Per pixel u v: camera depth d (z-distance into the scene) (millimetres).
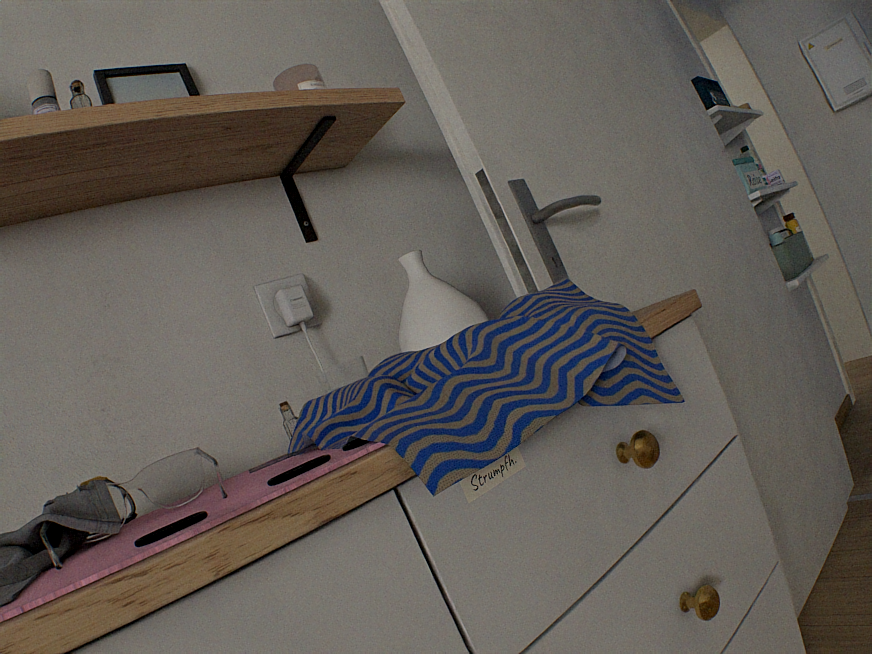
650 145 1259
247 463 744
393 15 915
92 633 229
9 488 565
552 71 1103
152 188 736
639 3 1591
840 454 1552
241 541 284
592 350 446
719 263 1298
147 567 254
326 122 765
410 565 350
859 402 2183
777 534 1146
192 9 874
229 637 276
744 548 581
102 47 763
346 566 326
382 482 341
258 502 308
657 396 471
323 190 934
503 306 1099
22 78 679
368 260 948
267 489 345
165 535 293
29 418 599
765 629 572
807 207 2739
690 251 1222
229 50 897
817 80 2563
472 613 365
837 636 1006
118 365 679
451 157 1133
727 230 1385
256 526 291
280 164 849
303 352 836
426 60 907
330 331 871
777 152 2768
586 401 448
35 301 636
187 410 717
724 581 543
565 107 1088
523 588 395
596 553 445
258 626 287
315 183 928
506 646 373
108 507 431
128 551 293
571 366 443
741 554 574
